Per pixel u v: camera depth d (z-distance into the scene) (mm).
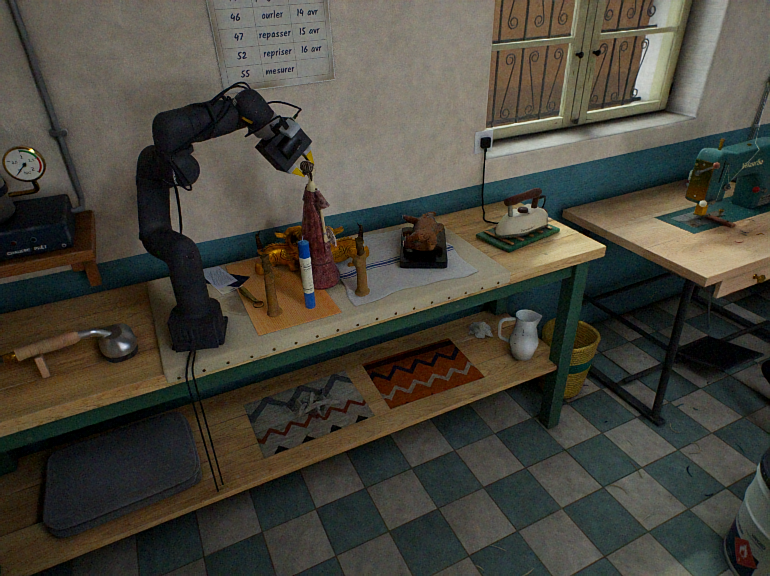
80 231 1390
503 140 2279
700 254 1950
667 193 2474
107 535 1495
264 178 1707
